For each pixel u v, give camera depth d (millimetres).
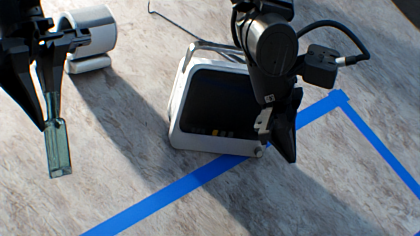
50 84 1403
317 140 1935
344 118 1997
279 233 1769
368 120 2019
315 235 1795
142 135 1788
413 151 2013
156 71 1890
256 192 1805
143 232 1667
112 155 1738
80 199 1661
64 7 1902
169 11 1998
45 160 1682
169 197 1728
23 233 1585
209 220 1730
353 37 1624
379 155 1971
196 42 1750
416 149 2019
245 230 1746
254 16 1594
